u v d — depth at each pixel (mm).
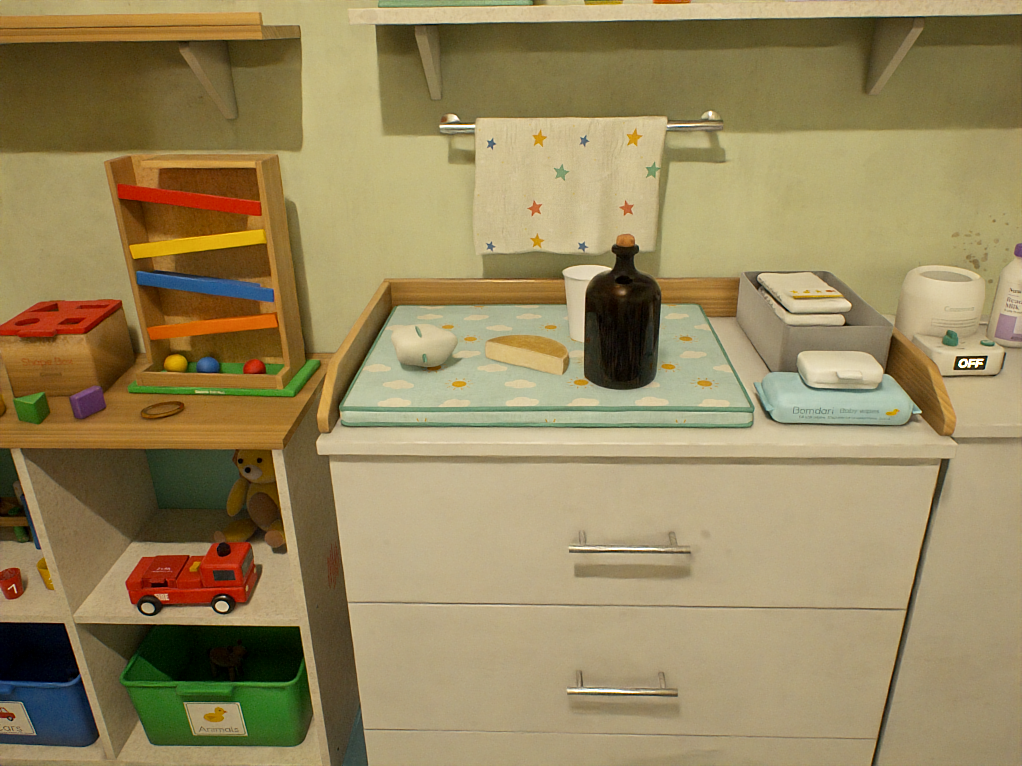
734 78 1379
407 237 1514
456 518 1145
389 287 1505
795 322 1304
